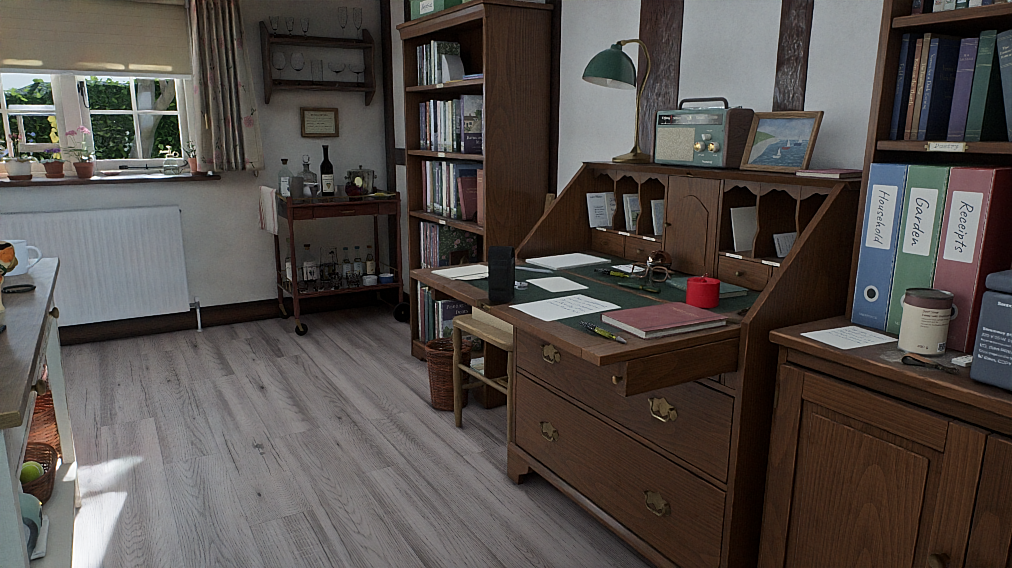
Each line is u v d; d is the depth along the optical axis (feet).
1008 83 4.005
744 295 5.542
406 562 6.248
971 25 4.266
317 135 13.825
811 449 4.466
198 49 12.178
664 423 5.451
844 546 4.335
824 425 4.362
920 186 4.288
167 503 7.215
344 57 13.847
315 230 14.254
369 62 13.758
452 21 9.162
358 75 14.059
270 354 11.937
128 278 12.443
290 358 11.734
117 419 9.277
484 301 5.374
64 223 11.772
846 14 5.535
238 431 8.921
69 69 12.361
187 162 13.764
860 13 5.435
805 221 5.349
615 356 4.164
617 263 6.871
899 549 4.020
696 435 5.157
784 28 6.017
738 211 6.016
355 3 13.743
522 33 8.749
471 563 6.236
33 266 6.324
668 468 5.470
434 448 8.463
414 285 11.600
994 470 3.517
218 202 13.207
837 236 4.907
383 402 9.871
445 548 6.456
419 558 6.306
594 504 6.419
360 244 14.803
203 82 12.269
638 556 6.343
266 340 12.717
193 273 13.237
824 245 4.853
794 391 4.517
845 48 5.574
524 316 4.951
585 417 6.389
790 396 4.549
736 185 5.789
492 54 8.598
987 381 3.600
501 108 8.813
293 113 13.570
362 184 13.798
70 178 12.098
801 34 5.881
